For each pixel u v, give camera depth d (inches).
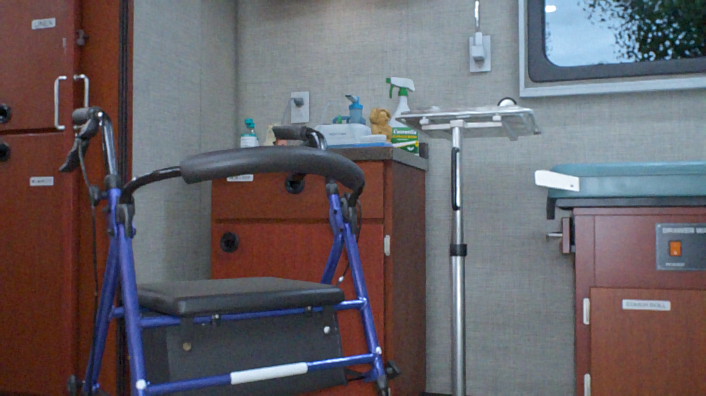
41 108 87.67
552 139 88.55
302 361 52.39
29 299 87.43
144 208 81.03
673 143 84.03
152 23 82.95
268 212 81.03
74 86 75.68
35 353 86.89
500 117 66.00
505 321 89.77
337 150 77.95
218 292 49.43
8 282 88.56
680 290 59.05
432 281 92.97
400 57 95.21
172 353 46.89
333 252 59.74
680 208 59.73
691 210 59.45
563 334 87.45
